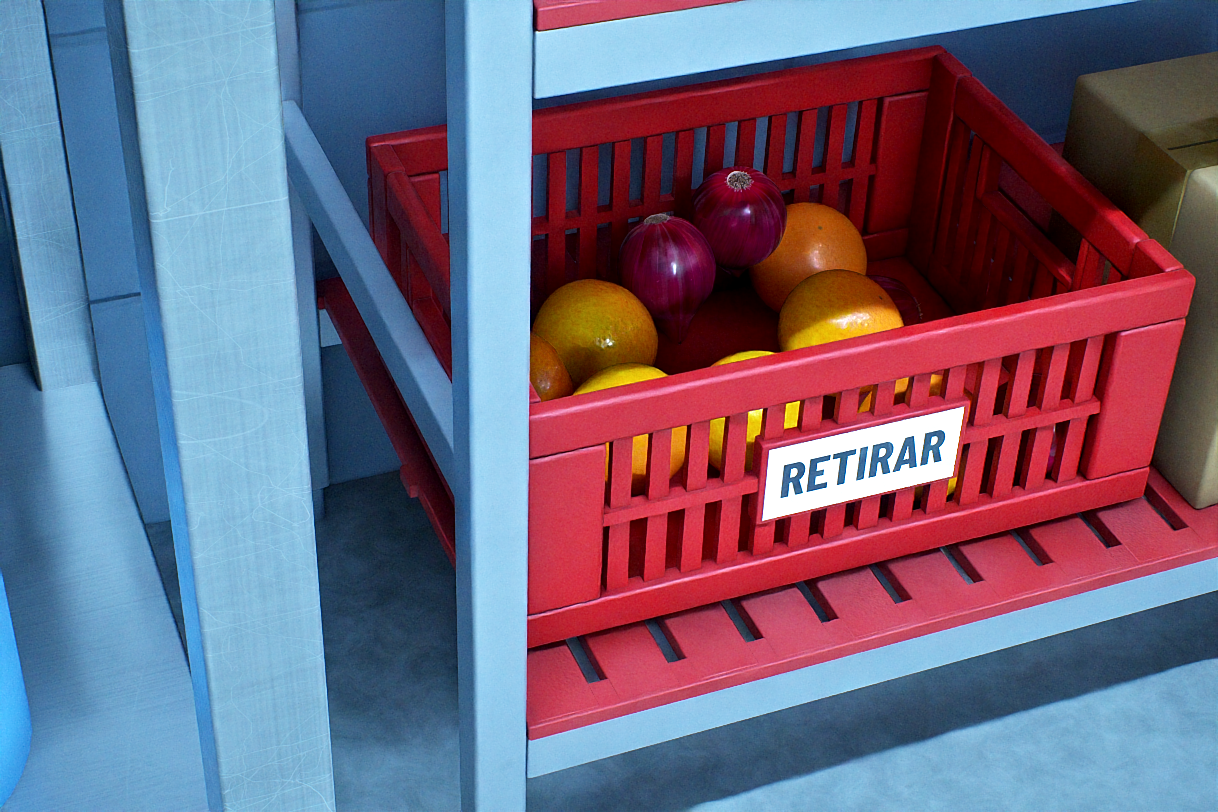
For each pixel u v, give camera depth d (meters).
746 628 1.430
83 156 1.306
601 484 1.057
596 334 1.230
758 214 1.275
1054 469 1.201
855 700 1.377
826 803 1.303
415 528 1.506
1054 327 1.113
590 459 1.044
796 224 1.323
